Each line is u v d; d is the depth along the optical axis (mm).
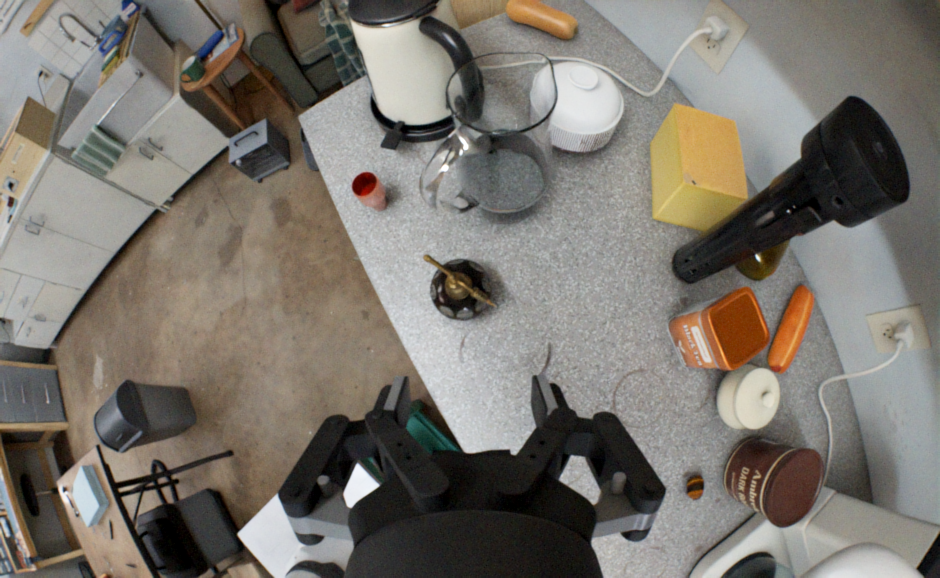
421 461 123
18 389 1099
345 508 111
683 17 404
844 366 403
